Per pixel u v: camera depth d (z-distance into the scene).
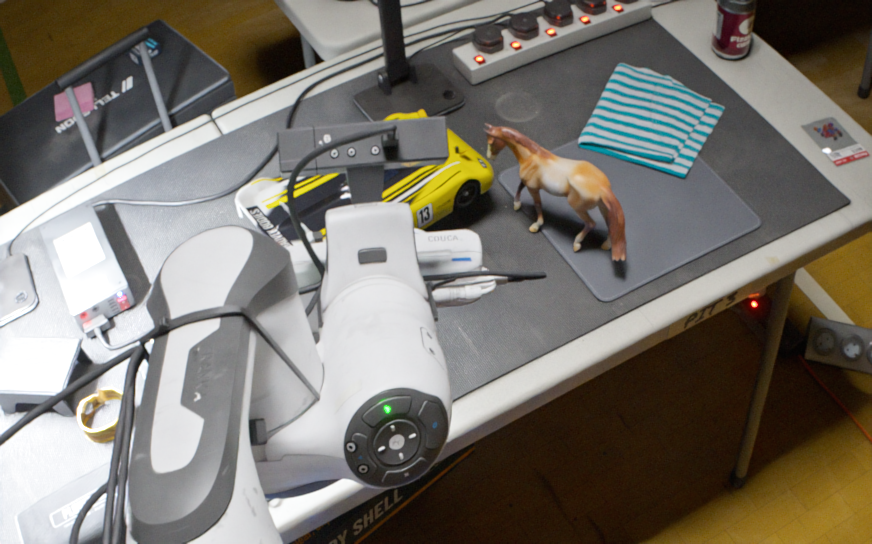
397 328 0.641
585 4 1.519
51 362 1.228
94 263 1.318
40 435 1.240
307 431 0.628
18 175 1.857
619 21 1.540
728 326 2.188
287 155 0.663
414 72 1.478
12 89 2.809
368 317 0.653
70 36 2.918
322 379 0.659
